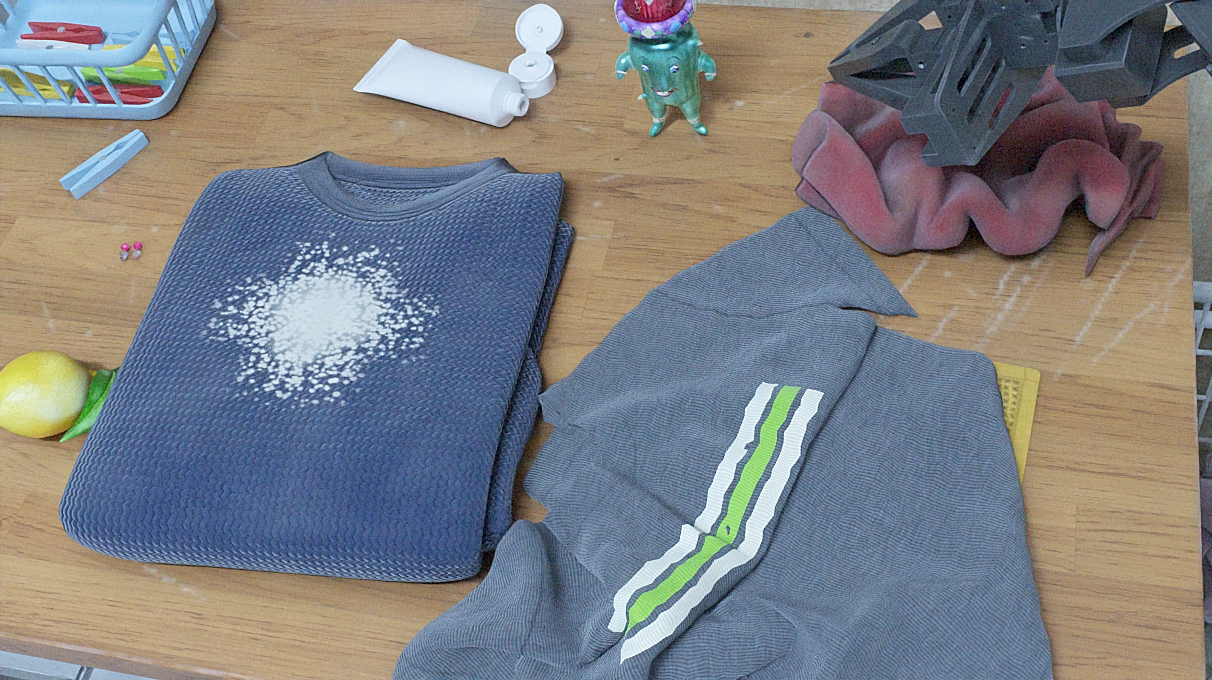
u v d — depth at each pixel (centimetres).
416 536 76.3
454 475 77.3
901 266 88.8
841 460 79.8
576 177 97.5
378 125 103.5
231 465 79.9
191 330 87.4
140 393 84.4
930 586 71.8
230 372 84.5
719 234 92.5
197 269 91.8
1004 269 87.5
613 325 89.2
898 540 76.4
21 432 86.7
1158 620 72.5
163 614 81.0
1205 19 56.1
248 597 80.9
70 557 84.3
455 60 102.1
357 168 100.4
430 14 110.4
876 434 80.8
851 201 86.7
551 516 79.1
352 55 108.7
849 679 69.3
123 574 83.0
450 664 75.0
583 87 102.9
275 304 88.9
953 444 78.7
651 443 81.7
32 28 115.0
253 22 112.9
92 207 102.5
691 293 89.3
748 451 79.3
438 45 108.0
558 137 100.1
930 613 70.8
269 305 86.6
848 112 88.2
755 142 97.1
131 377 85.7
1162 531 75.5
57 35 113.1
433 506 76.6
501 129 101.4
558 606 76.0
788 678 72.3
